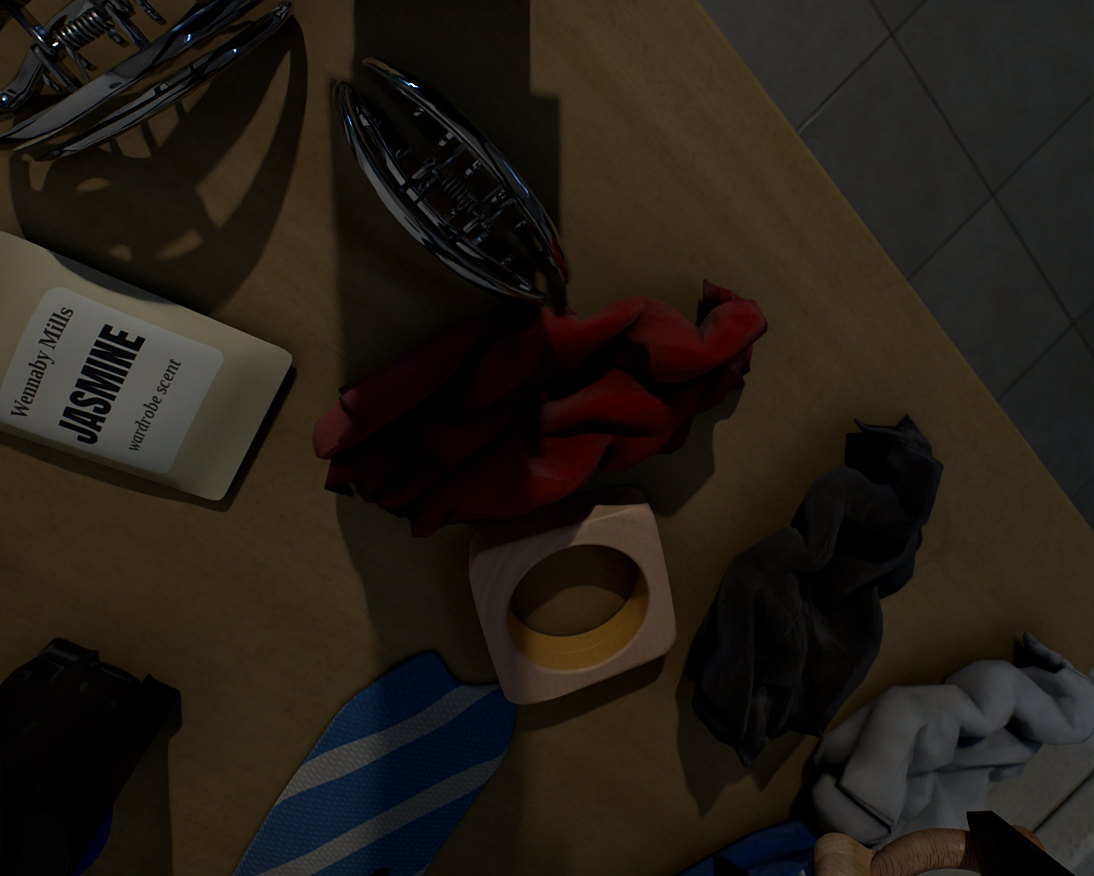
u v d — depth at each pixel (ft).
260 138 0.755
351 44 0.753
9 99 0.666
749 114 0.896
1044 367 4.820
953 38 3.943
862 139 3.964
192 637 0.888
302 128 0.763
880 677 1.255
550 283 0.887
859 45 3.802
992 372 4.706
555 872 1.172
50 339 0.706
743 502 1.065
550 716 1.078
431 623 0.976
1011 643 1.327
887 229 4.173
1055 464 5.113
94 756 0.763
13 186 0.707
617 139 0.859
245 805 0.976
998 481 1.199
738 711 0.910
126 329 0.728
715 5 3.534
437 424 0.758
